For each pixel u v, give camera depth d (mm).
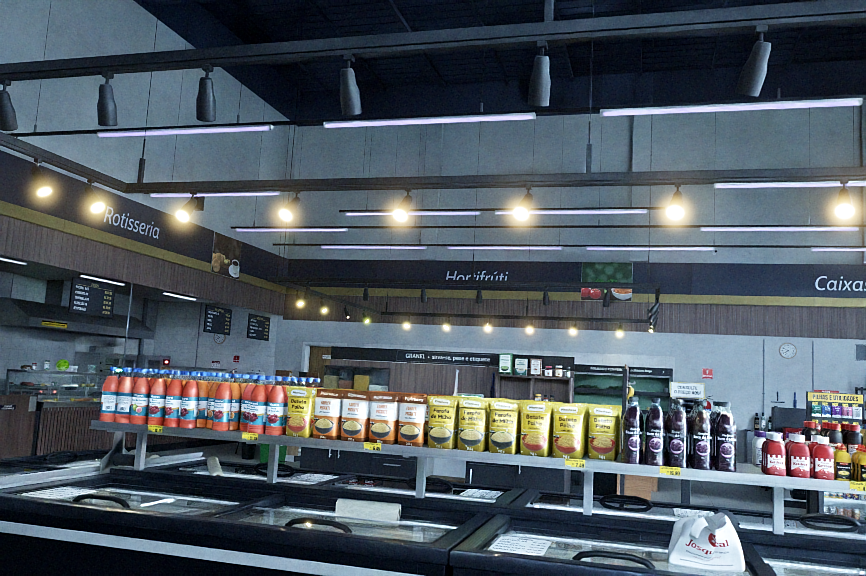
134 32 12066
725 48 14348
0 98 3438
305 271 17076
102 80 11388
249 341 17280
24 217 9957
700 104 7305
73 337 15427
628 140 15539
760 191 14712
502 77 16274
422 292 9866
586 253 15467
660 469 3226
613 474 9529
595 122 15775
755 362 14332
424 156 16714
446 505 3706
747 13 2585
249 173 15601
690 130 15227
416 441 3555
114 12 11610
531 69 15812
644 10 13100
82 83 10991
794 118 14719
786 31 13584
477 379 7693
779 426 10850
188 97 13502
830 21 2525
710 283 14691
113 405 4061
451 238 16294
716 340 14571
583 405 3418
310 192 17361
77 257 10943
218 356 17445
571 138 15868
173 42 13048
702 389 6851
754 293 14451
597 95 15839
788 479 3092
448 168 16524
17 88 9871
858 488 3016
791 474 3113
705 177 4471
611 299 15149
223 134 14626
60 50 10572
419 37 2908
